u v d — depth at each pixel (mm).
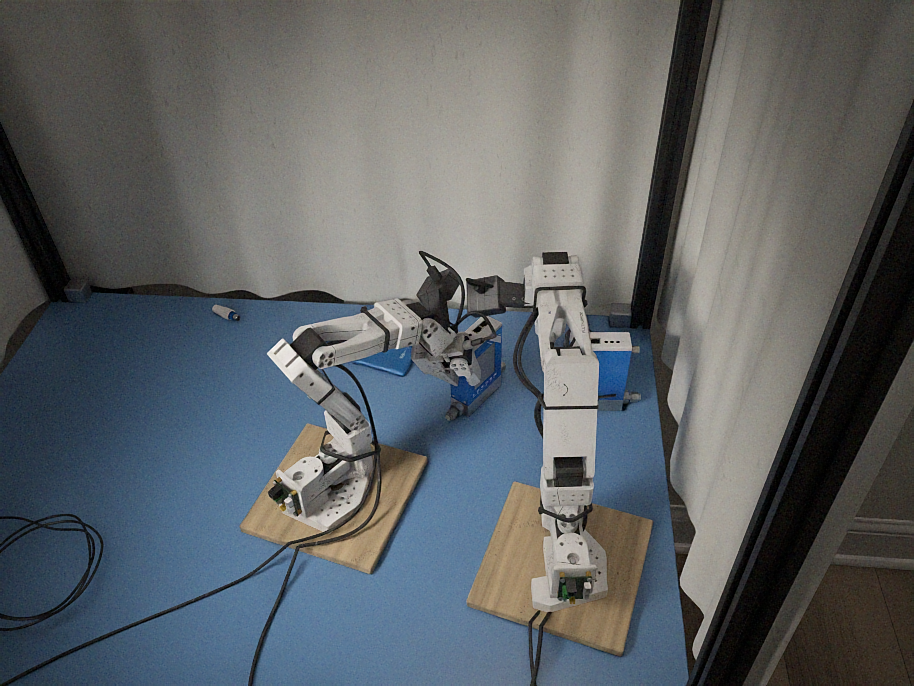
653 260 1145
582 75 1017
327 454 946
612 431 1082
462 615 896
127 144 1158
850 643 1614
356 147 1100
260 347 1218
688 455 956
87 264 1305
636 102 1033
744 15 810
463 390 1076
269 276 1274
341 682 845
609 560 926
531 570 920
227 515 1000
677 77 953
